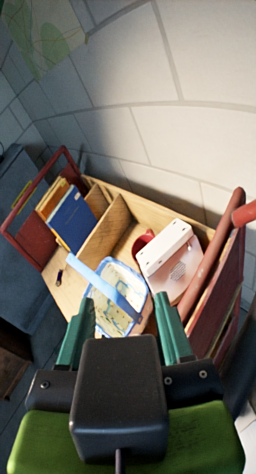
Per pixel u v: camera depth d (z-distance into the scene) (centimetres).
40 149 162.4
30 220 83.3
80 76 69.2
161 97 51.6
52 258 93.9
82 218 76.5
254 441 37.3
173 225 53.1
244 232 36.9
